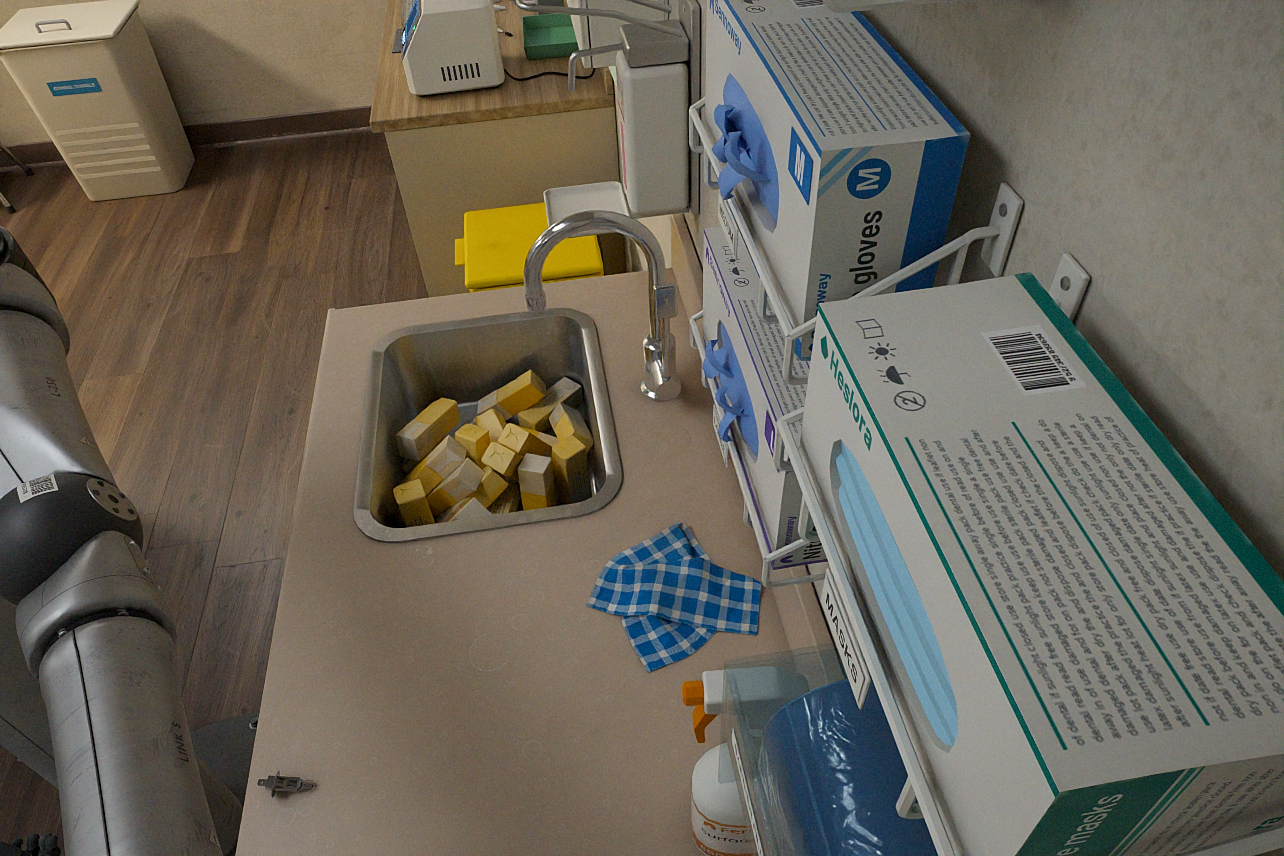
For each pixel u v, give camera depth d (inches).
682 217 51.25
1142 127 11.77
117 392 101.35
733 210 19.86
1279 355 10.04
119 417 98.29
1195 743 7.98
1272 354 10.13
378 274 115.87
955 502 10.08
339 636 36.70
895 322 12.44
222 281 116.39
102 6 123.28
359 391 47.59
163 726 18.69
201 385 101.55
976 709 9.27
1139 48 11.62
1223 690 8.33
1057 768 7.89
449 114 82.03
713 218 42.78
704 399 45.89
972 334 12.18
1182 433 11.82
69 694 18.97
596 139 86.18
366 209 127.79
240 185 134.56
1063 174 13.69
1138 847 9.27
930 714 10.93
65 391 26.79
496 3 101.58
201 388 101.17
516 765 32.42
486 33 80.85
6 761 69.96
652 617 36.07
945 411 11.12
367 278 115.34
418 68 81.89
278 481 90.22
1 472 24.28
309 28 133.81
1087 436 10.71
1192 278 11.24
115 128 125.24
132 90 122.13
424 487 45.94
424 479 45.75
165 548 84.65
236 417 97.40
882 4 12.34
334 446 44.69
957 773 10.05
